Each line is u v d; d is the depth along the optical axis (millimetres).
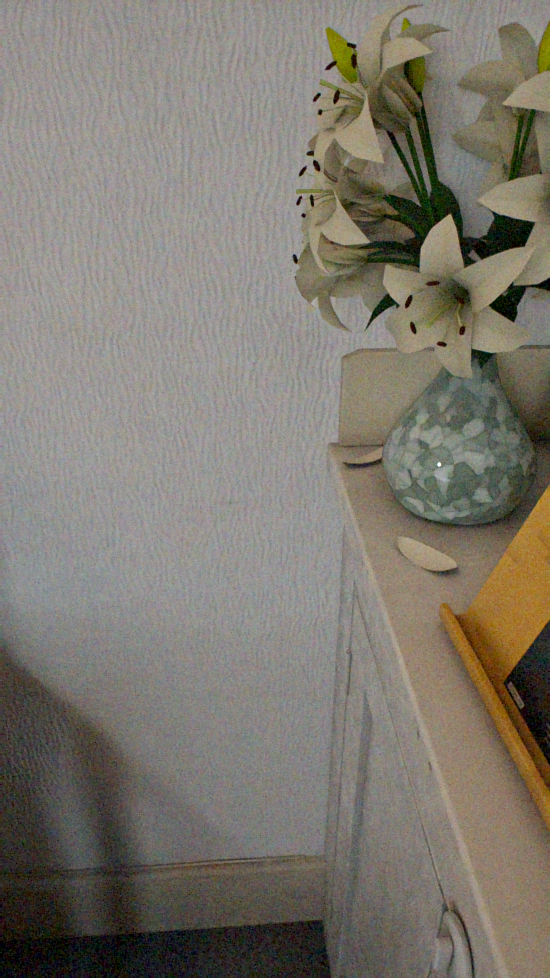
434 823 482
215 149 620
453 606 520
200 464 773
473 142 614
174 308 687
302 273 570
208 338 704
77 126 603
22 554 813
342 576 849
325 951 1158
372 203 499
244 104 604
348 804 865
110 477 772
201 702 949
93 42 573
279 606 878
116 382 720
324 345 717
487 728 418
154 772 1011
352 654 797
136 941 1172
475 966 402
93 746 976
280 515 813
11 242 645
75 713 943
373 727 745
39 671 902
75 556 819
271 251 667
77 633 876
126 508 793
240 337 706
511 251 410
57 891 1110
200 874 1116
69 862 1102
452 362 473
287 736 995
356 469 713
